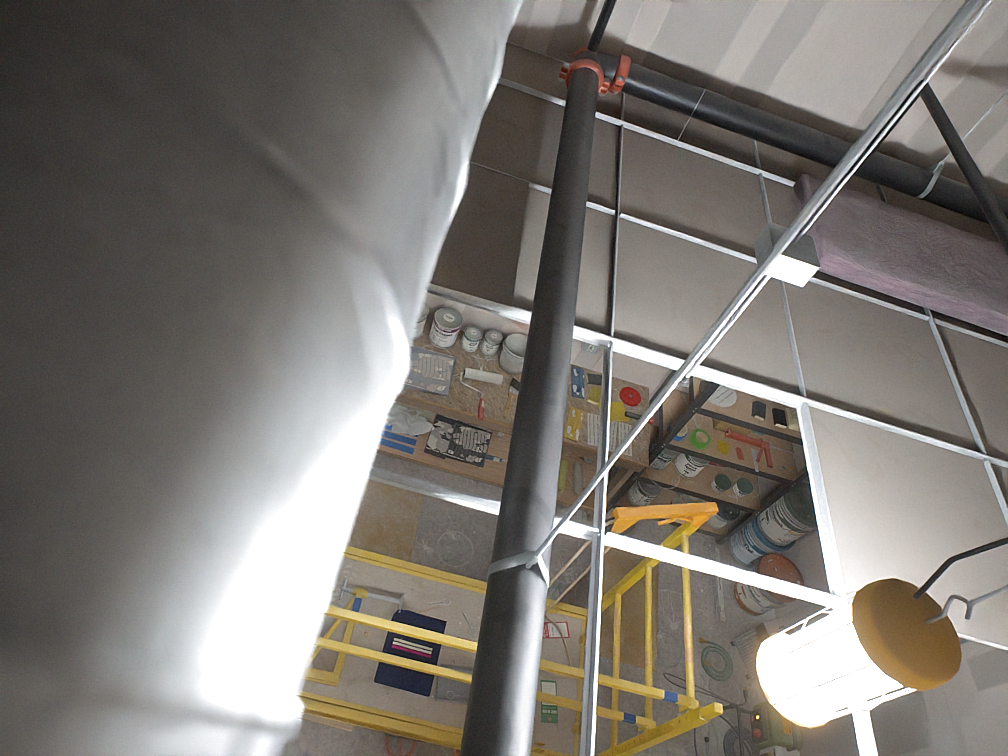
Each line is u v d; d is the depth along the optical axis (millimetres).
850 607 1092
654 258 2228
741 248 2408
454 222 2005
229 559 128
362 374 184
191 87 153
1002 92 2750
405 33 236
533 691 1130
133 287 124
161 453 119
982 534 1864
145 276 127
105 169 130
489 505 1503
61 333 112
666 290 2142
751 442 4209
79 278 118
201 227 140
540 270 1831
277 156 161
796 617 4388
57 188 123
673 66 2865
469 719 1095
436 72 253
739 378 1951
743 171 2762
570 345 1660
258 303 147
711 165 2719
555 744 3012
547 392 1515
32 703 93
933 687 995
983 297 2463
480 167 2216
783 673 1186
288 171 162
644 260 2207
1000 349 2471
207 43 163
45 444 104
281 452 146
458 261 1903
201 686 116
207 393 130
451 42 273
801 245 1359
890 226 2609
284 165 162
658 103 2747
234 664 127
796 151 2805
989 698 2969
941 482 1947
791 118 2955
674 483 4411
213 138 151
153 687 106
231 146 153
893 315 2414
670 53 2828
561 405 1520
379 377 199
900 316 2422
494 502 1486
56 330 112
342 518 179
